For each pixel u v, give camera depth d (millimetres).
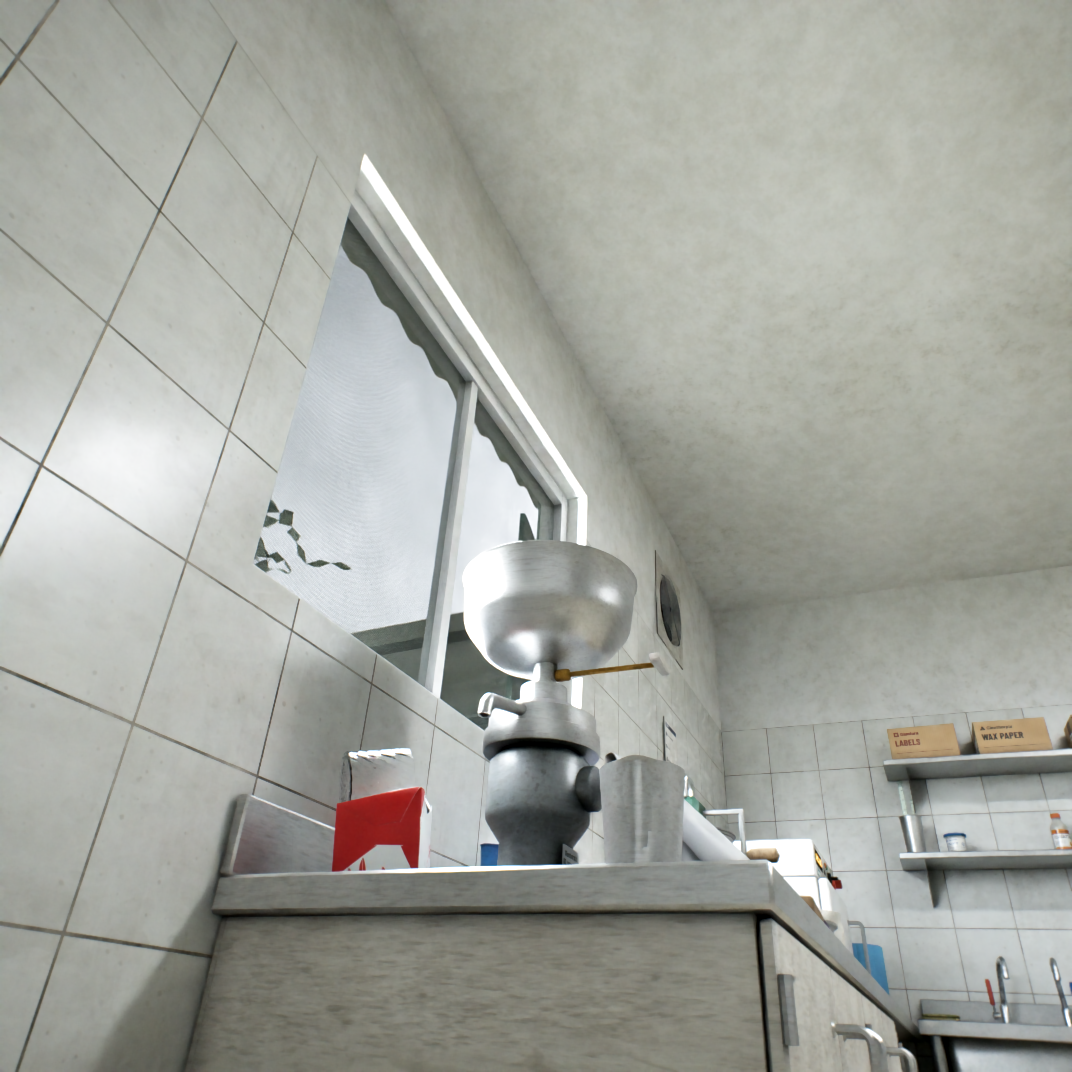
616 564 1235
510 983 778
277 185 1291
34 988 743
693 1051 692
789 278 2326
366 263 1678
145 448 960
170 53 1118
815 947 911
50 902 769
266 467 1151
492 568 1217
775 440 2928
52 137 917
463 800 1498
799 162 2029
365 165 1593
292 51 1399
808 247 2236
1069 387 2636
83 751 824
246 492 1105
